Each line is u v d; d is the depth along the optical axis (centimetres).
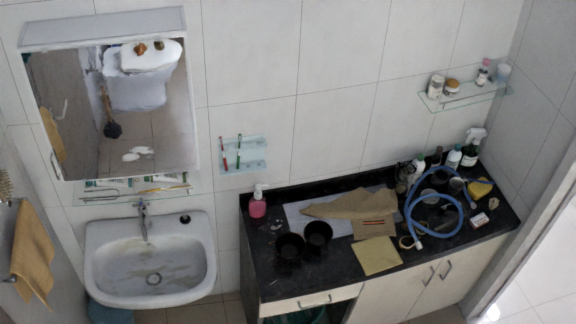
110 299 144.4
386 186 181.7
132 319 191.9
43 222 165.8
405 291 166.1
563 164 131.8
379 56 155.7
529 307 186.7
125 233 170.7
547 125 143.0
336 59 153.4
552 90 140.7
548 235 220.9
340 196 179.8
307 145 171.2
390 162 185.1
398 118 172.4
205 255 163.2
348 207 172.9
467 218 161.2
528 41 154.0
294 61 151.1
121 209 175.1
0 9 127.9
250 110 158.4
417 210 168.9
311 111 162.9
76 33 124.5
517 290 195.8
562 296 188.7
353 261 152.4
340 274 148.2
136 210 176.4
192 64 145.9
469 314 183.3
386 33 151.5
